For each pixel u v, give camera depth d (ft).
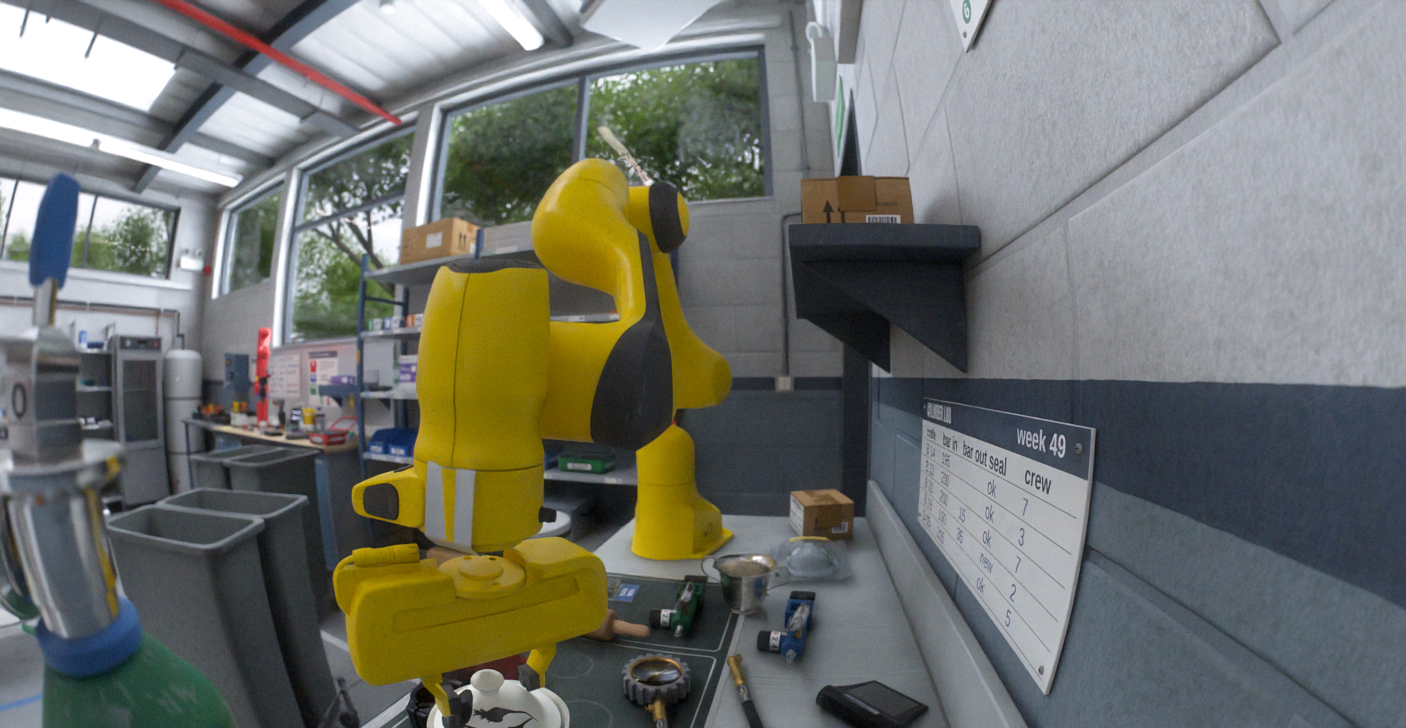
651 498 2.887
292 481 5.605
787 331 7.459
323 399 9.437
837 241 1.506
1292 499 0.257
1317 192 0.190
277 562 3.071
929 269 1.641
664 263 2.602
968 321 1.610
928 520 2.038
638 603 2.222
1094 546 0.737
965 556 1.490
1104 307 0.740
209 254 11.448
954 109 1.493
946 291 1.629
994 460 1.303
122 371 7.171
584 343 1.154
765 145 7.828
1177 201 0.477
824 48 5.060
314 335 29.295
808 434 7.400
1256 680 0.235
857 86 3.783
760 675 1.591
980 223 1.409
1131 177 0.600
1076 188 0.793
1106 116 0.621
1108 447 0.727
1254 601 0.286
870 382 4.147
